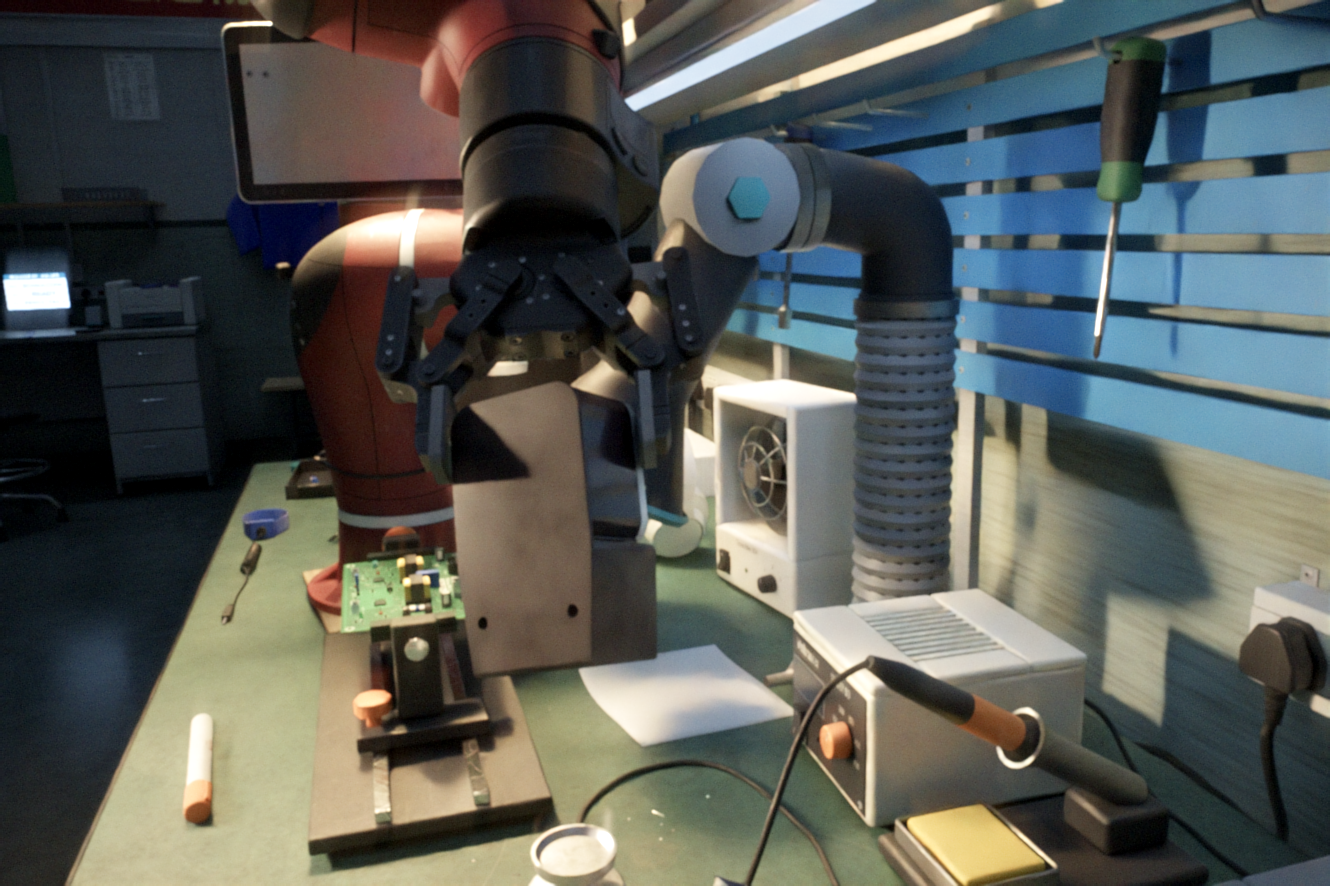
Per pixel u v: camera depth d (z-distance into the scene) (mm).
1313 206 576
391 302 454
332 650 890
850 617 716
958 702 539
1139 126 642
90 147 4854
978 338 902
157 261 5027
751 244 725
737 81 1199
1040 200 805
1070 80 760
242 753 752
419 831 629
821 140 1168
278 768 730
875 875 591
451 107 569
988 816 591
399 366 436
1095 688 876
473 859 617
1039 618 943
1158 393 701
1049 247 885
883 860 605
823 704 679
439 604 774
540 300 454
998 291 961
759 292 1389
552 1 514
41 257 4881
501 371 1619
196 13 4873
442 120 963
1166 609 788
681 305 448
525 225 464
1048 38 780
